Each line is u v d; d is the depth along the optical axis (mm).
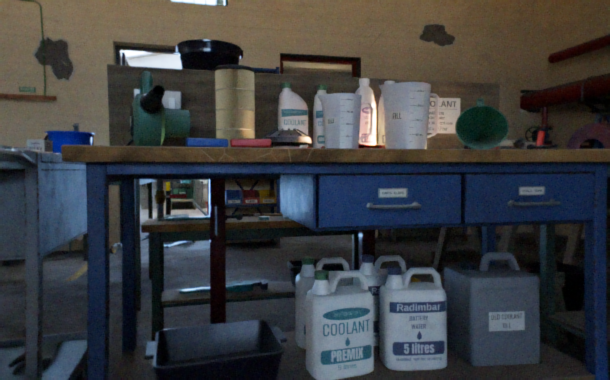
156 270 2140
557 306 2190
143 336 2276
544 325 1974
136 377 1381
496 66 5784
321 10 5247
